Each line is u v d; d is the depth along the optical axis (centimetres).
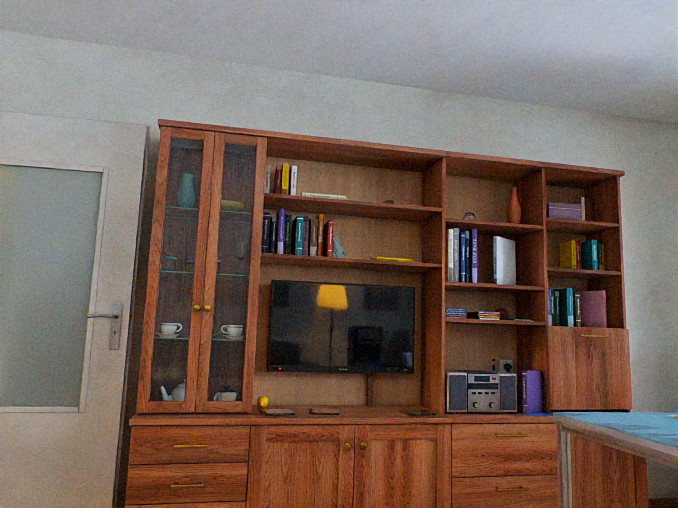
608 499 266.5
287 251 266.5
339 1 237.8
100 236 251.7
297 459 235.7
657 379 329.3
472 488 250.8
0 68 268.7
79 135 256.7
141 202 260.4
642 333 331.4
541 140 334.2
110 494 237.8
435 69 296.7
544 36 260.3
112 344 246.0
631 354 327.6
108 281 250.0
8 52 270.6
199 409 236.2
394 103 315.0
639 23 246.9
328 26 257.8
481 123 326.3
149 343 235.3
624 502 268.2
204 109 289.1
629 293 333.3
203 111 288.8
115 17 256.2
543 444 261.9
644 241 341.1
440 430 251.2
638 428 190.5
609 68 289.2
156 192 244.8
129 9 249.2
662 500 317.1
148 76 284.8
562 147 337.0
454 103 324.0
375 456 243.5
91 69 278.6
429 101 320.3
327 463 238.3
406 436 247.2
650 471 319.5
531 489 257.3
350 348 275.7
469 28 255.6
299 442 236.8
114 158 258.3
